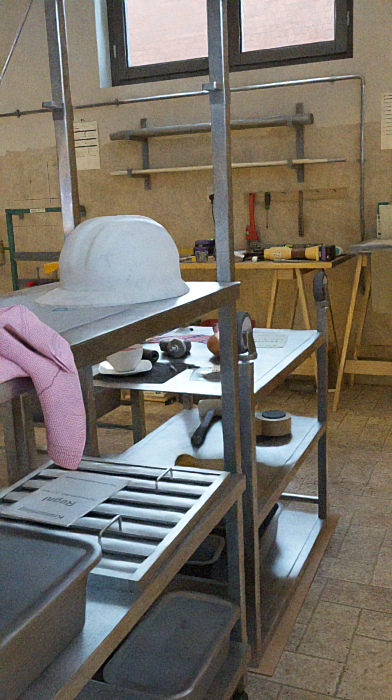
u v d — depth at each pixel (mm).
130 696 1225
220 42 1263
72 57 4423
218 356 1905
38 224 4788
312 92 3899
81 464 1469
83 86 4436
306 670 1662
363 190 3831
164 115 4267
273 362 1834
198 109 4175
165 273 1168
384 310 3297
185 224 4364
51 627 852
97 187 4549
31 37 4505
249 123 3859
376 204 3892
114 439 3359
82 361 829
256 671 1657
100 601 993
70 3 4350
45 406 725
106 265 1119
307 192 4006
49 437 744
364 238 3917
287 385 4186
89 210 4609
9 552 935
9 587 849
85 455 1578
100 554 917
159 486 1337
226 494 1335
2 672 765
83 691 1264
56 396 729
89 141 4488
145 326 979
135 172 4186
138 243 1137
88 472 1453
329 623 1840
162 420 3619
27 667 812
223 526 2254
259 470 1887
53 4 1375
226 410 1417
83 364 832
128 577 1012
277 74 3952
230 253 1347
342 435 3273
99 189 4547
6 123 4717
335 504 2546
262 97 4012
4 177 4814
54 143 4606
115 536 1167
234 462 1436
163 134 4142
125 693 1227
